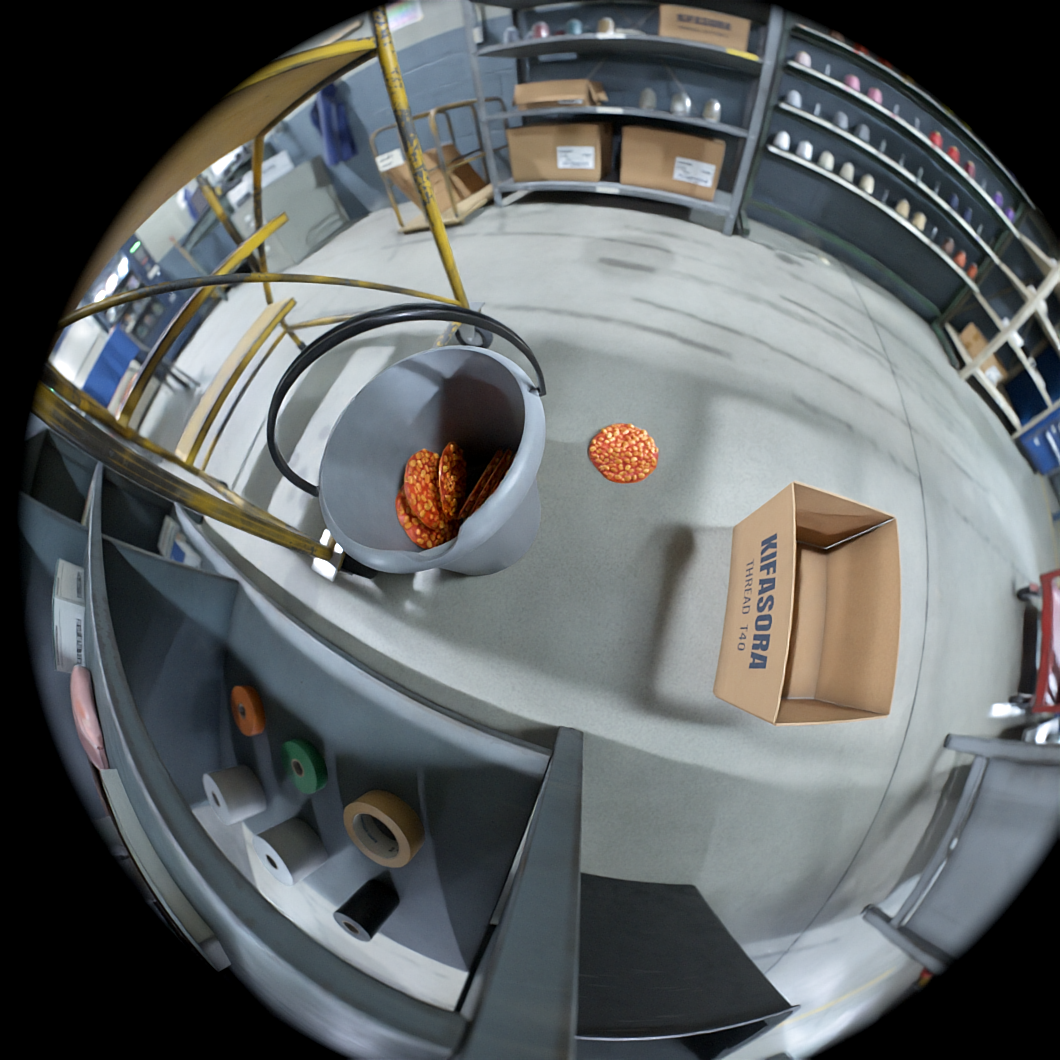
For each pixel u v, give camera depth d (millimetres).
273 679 347
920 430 632
